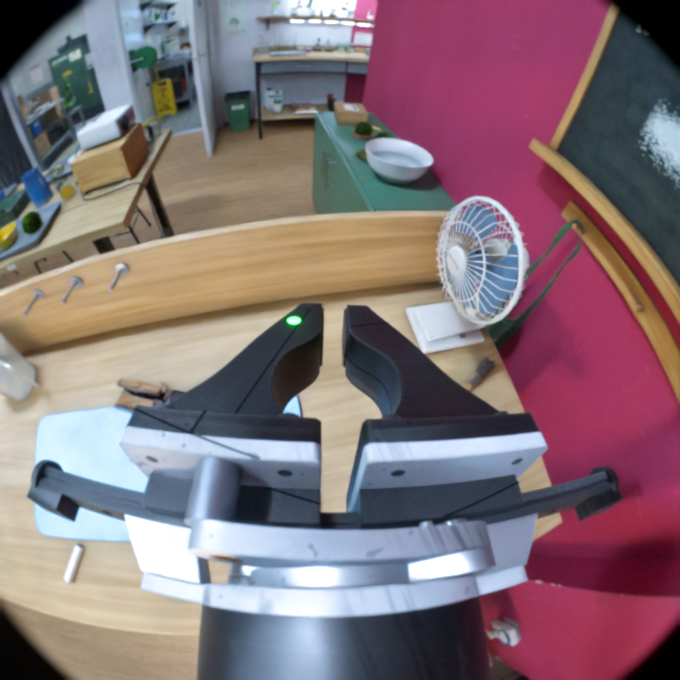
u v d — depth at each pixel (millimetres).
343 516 60
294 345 93
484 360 459
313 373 108
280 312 487
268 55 1940
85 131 676
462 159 896
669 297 311
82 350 409
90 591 228
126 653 610
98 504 51
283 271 440
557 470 703
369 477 57
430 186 1047
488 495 60
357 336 100
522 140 619
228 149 2479
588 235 510
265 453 51
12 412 325
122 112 747
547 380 735
